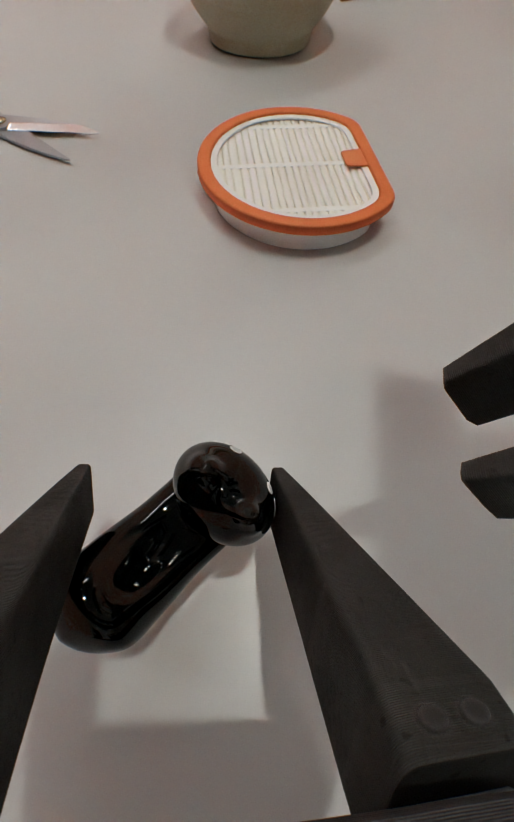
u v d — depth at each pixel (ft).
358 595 0.280
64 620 0.379
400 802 0.186
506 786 0.198
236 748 0.491
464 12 1.495
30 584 0.271
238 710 0.509
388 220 0.909
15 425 0.667
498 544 0.610
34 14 1.364
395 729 0.193
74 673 0.520
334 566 0.309
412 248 0.873
